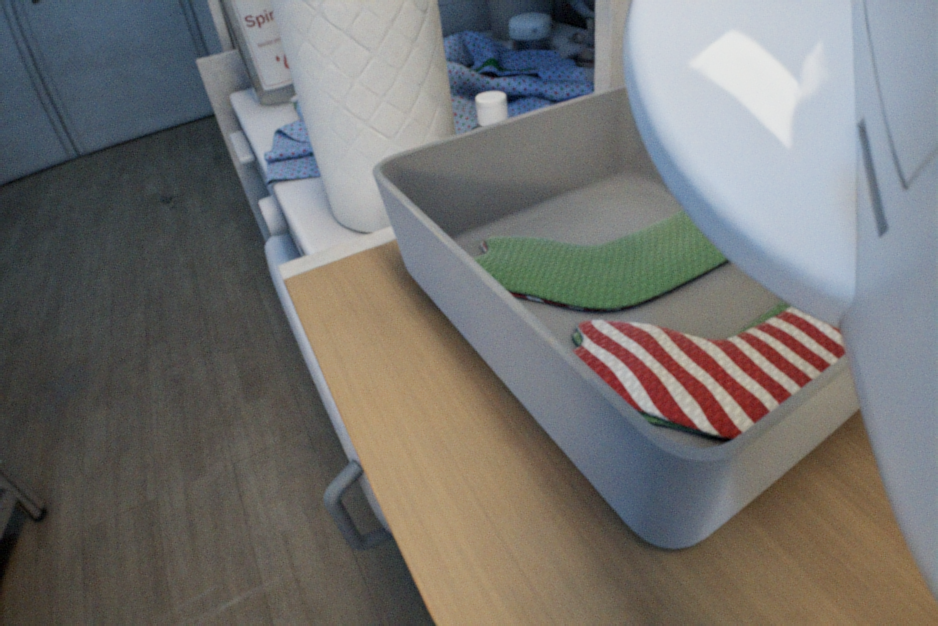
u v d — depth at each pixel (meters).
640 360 0.244
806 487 0.202
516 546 0.194
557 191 0.373
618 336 0.259
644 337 0.257
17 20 2.532
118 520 1.165
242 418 1.391
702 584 0.178
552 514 0.203
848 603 0.167
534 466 0.220
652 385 0.232
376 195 0.409
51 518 1.167
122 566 1.075
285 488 1.220
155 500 1.206
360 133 0.378
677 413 0.223
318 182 0.518
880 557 0.178
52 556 1.089
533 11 0.844
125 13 2.816
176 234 2.187
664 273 0.294
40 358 1.631
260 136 0.630
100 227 2.309
